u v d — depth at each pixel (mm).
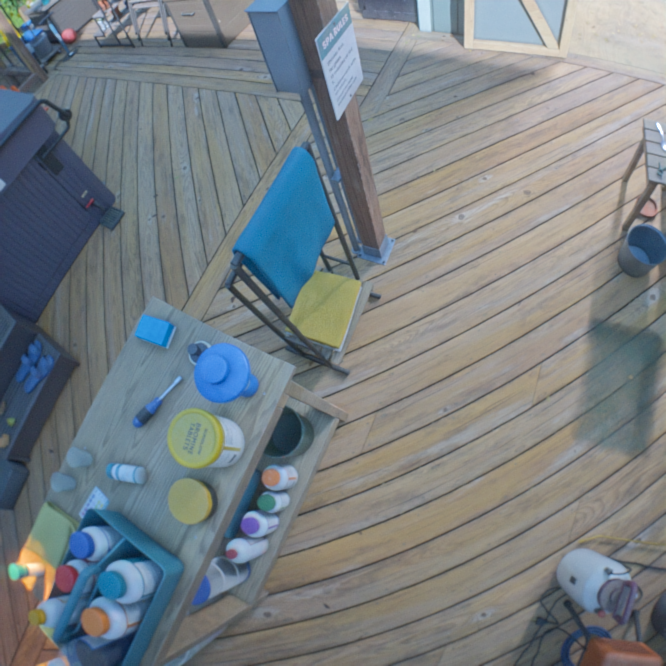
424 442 1442
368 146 2447
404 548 1192
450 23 2984
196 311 1943
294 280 1126
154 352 944
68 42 4445
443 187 2184
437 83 2710
